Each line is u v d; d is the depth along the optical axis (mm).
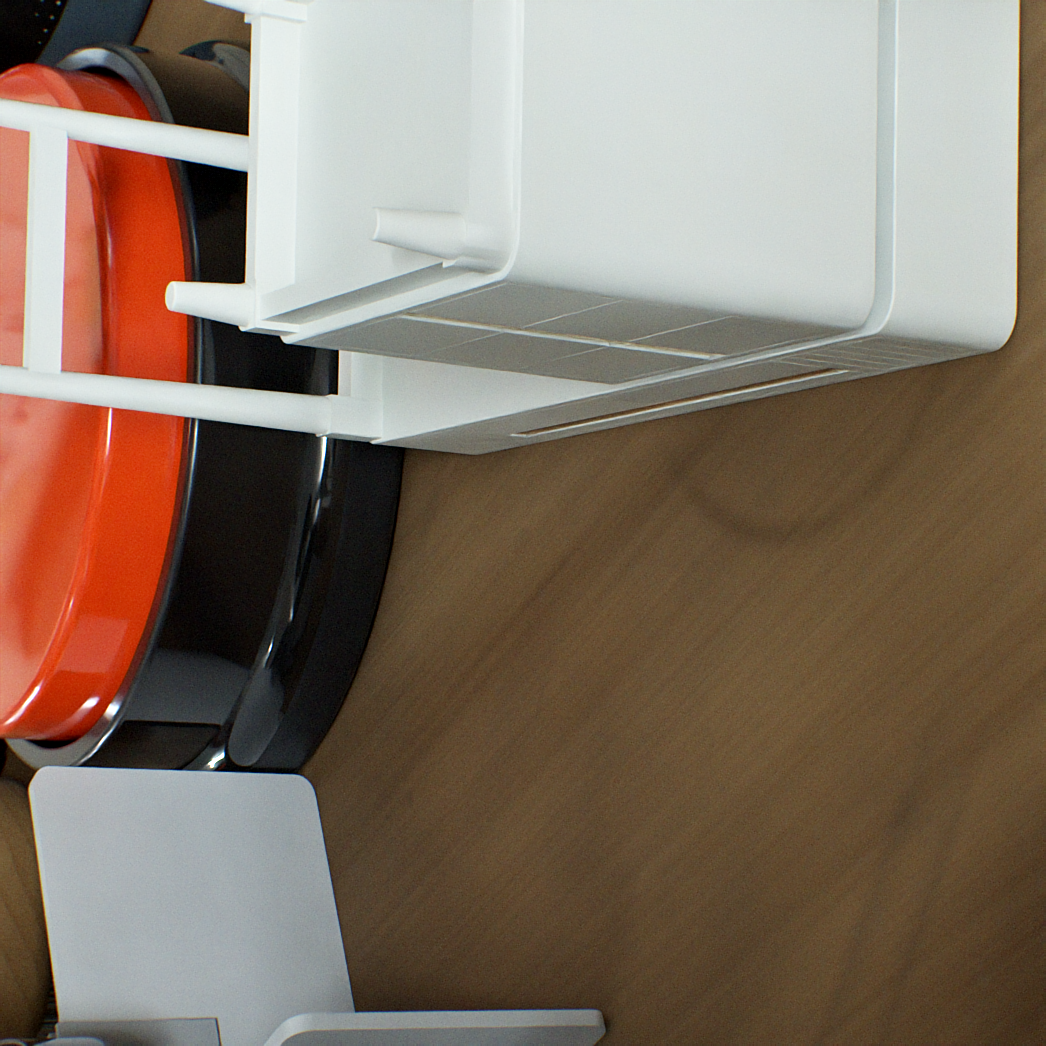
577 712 319
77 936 344
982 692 260
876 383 276
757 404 293
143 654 350
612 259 236
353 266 246
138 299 344
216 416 321
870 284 250
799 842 282
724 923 292
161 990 347
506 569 334
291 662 356
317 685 359
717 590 297
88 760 365
